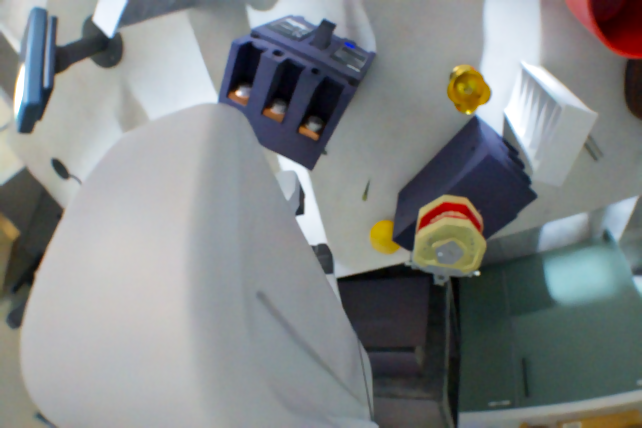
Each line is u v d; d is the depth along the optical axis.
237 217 0.052
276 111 0.266
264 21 0.359
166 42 0.405
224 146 0.057
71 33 0.421
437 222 0.319
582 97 0.309
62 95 0.520
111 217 0.050
